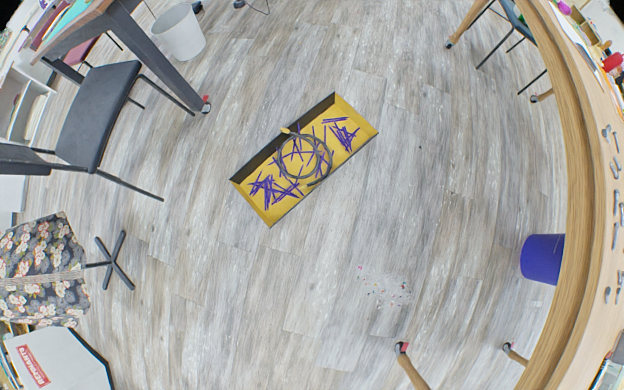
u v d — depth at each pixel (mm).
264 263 866
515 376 803
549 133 920
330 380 829
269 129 903
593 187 173
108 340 823
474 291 855
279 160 853
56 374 340
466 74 934
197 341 839
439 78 928
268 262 867
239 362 834
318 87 918
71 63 476
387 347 840
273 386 825
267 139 900
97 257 861
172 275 860
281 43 938
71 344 651
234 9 965
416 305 854
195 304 852
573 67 153
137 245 868
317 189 886
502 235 873
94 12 159
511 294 851
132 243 868
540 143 912
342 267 866
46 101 856
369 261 867
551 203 885
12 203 653
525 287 852
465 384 814
